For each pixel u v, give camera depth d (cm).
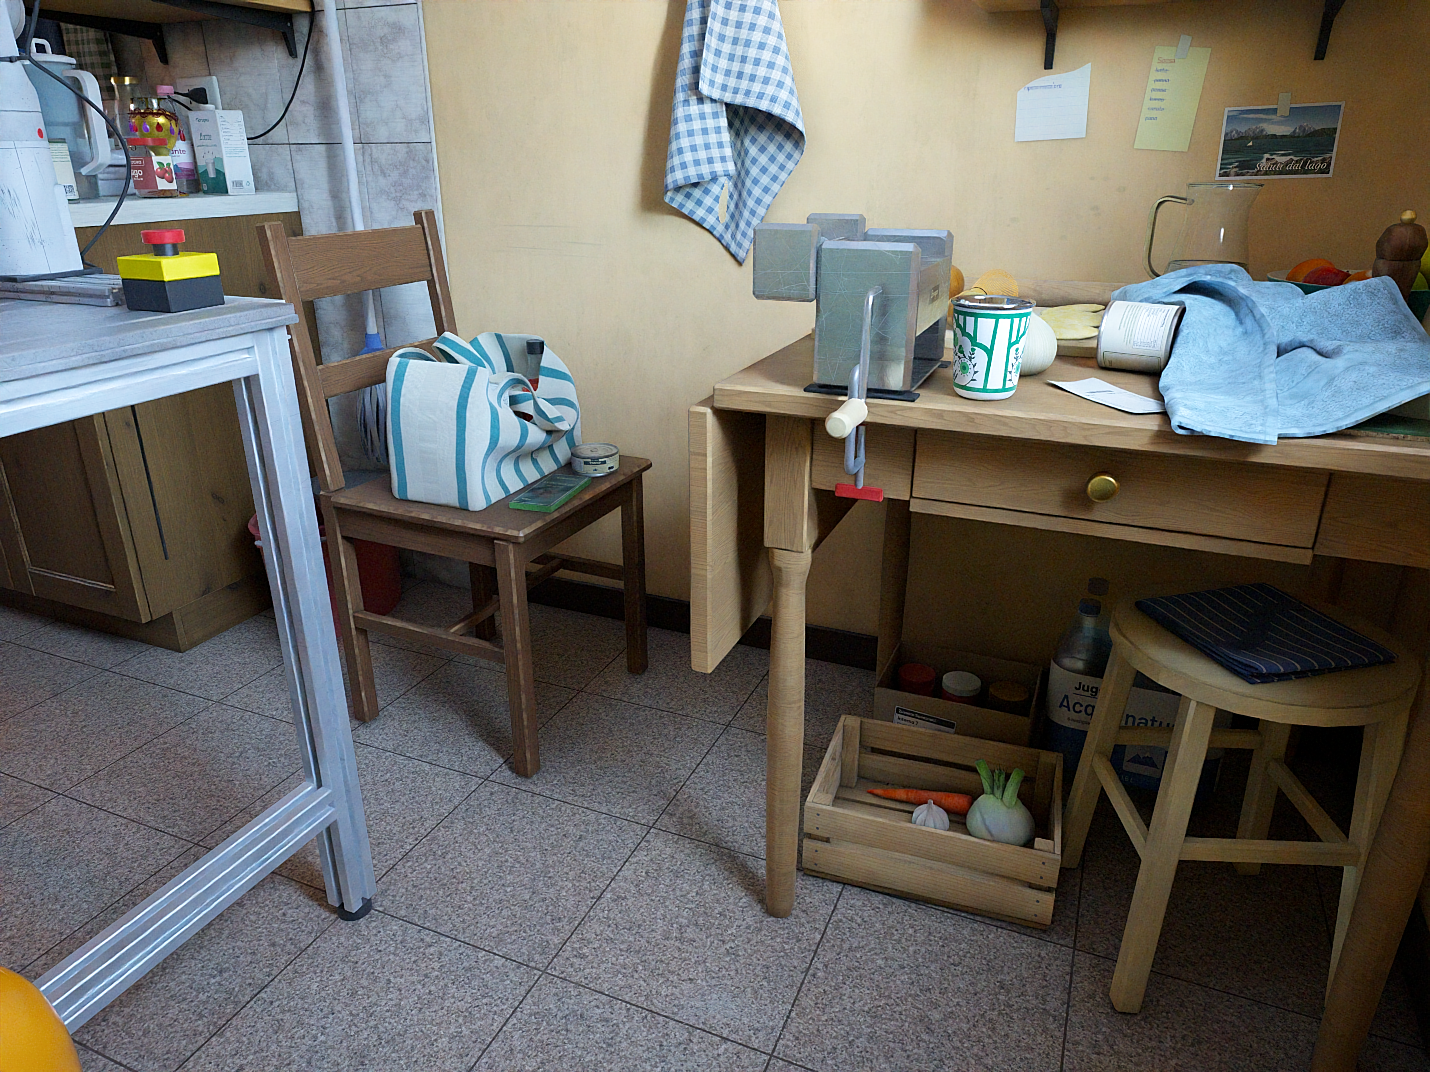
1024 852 126.5
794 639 117.0
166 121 192.6
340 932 131.0
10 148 106.0
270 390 106.0
